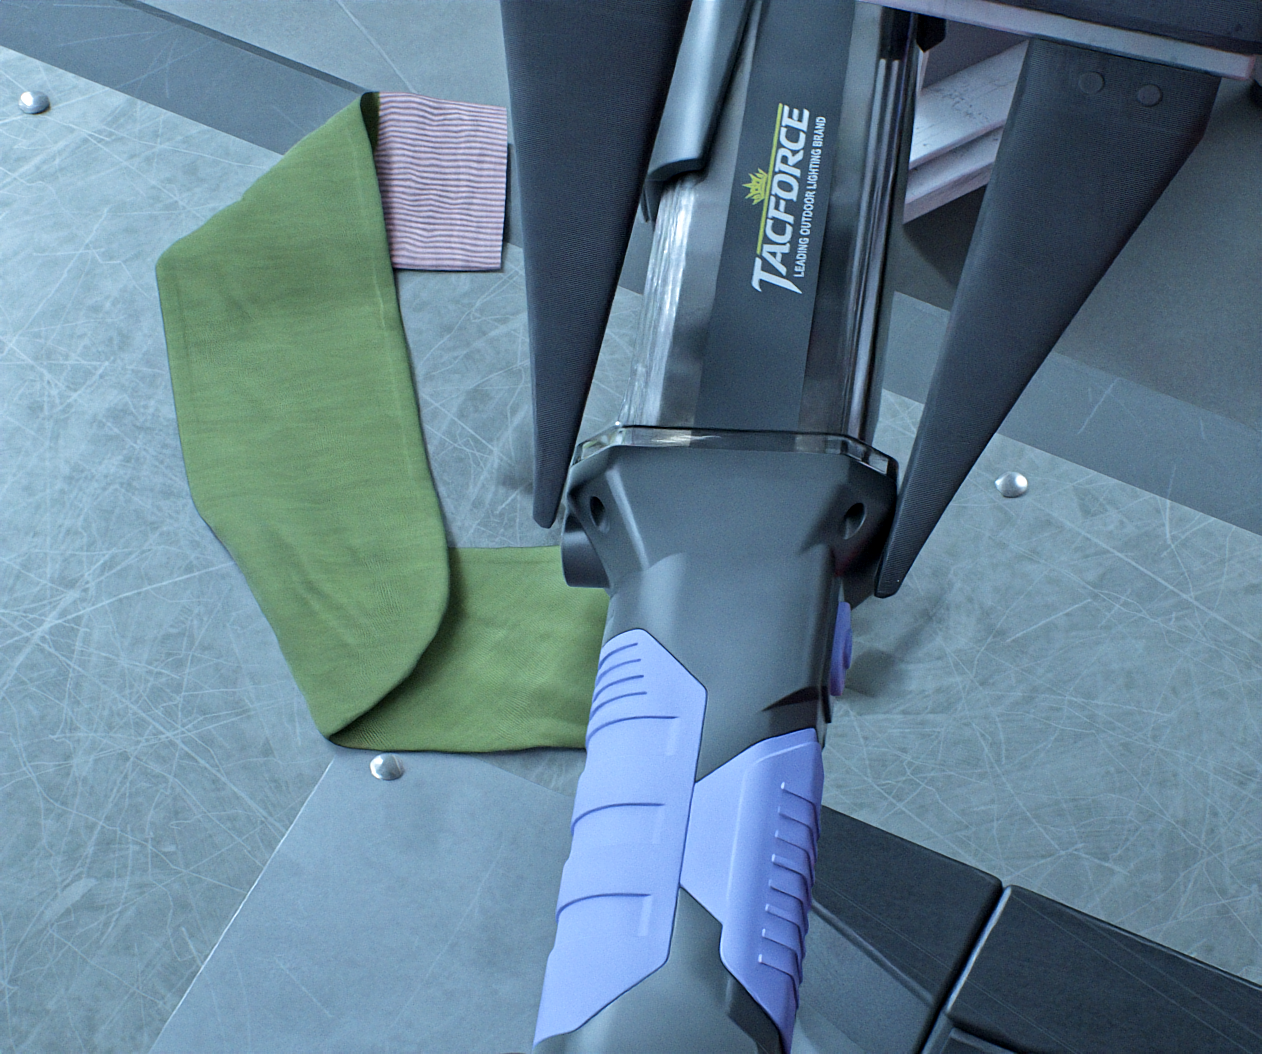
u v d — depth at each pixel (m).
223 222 1.018
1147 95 0.589
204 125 1.051
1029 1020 0.830
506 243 1.034
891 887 0.845
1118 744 0.964
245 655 0.969
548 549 0.984
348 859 0.941
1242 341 1.852
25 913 0.932
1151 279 1.868
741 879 0.572
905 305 1.030
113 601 0.976
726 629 0.604
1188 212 1.889
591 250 0.603
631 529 0.617
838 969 0.868
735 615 0.605
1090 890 0.944
